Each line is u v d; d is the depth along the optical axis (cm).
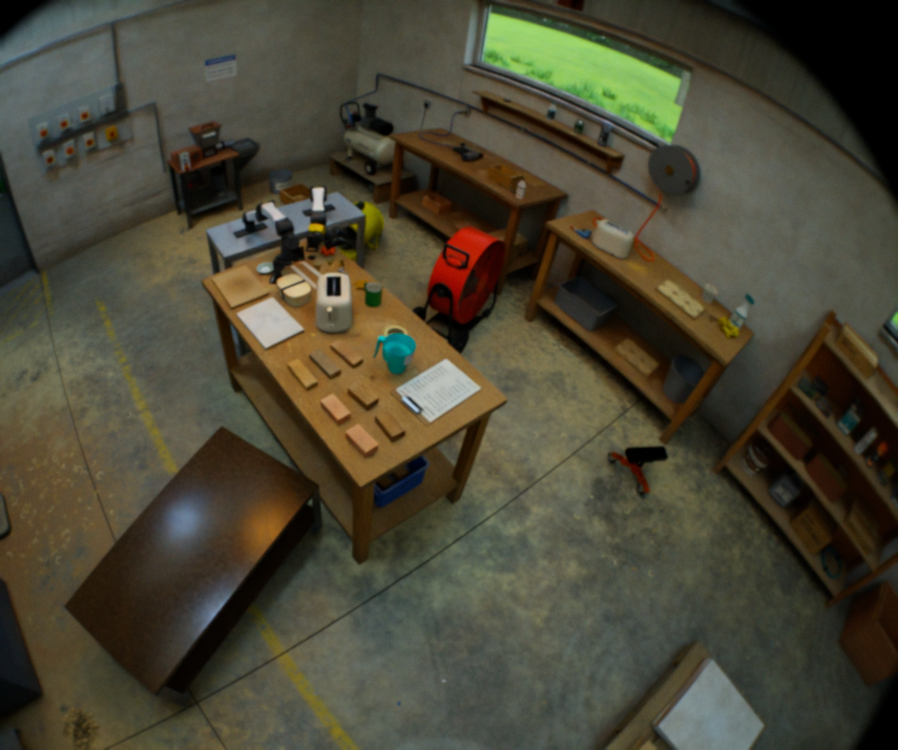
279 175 477.3
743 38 166.2
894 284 158.0
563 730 207.3
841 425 208.9
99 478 270.0
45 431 285.9
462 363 222.7
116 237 424.5
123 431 291.3
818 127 152.4
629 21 222.9
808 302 220.8
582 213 323.2
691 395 278.8
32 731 176.1
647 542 271.4
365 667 223.8
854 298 188.8
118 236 425.6
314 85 434.9
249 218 258.7
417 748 201.4
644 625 240.7
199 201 422.6
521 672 225.6
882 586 208.6
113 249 411.4
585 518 279.1
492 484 288.9
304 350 220.8
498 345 357.5
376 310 239.7
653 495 291.2
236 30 335.3
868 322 185.6
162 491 220.9
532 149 346.3
